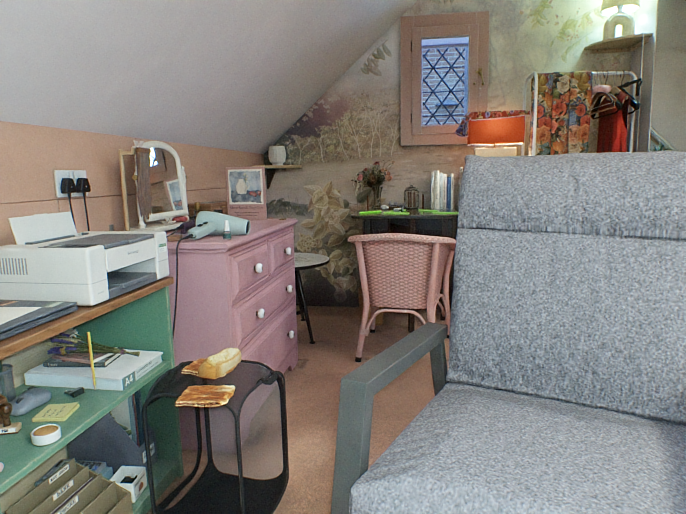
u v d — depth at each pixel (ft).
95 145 5.881
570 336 3.760
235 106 8.409
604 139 10.185
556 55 10.755
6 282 4.020
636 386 3.577
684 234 3.499
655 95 9.580
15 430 3.709
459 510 2.645
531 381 3.977
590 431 3.207
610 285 3.658
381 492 2.815
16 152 4.711
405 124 11.387
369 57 11.417
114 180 6.261
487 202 4.174
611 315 3.624
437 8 11.001
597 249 3.760
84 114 5.417
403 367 3.573
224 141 9.419
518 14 10.746
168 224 6.630
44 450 3.482
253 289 6.443
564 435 3.151
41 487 4.149
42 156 5.045
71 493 4.314
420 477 2.810
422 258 8.311
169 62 5.821
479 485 2.696
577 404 3.851
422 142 11.390
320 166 12.023
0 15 3.613
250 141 10.600
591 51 10.625
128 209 6.572
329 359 8.908
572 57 10.707
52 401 4.270
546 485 2.651
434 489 2.745
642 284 3.557
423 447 3.163
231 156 10.133
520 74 10.941
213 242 5.459
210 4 5.468
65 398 4.328
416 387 7.654
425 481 2.784
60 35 4.217
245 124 9.503
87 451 5.163
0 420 3.856
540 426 3.278
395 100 11.479
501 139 10.044
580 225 3.830
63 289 3.941
